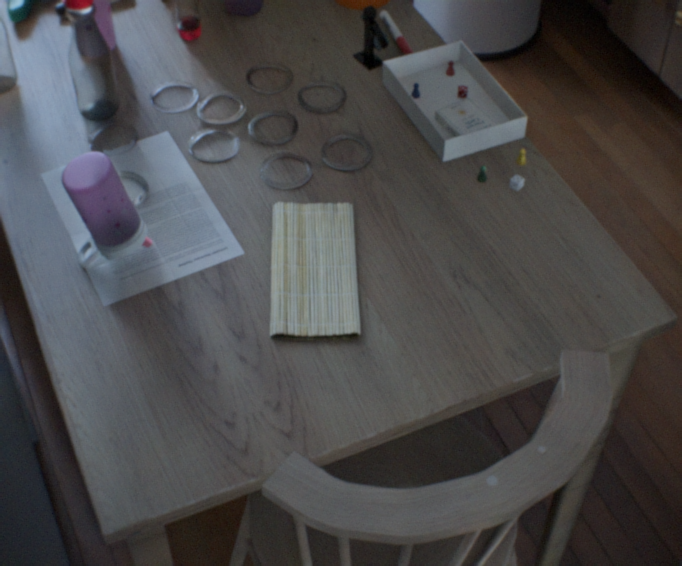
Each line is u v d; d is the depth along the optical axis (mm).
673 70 2684
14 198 1579
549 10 3214
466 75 1769
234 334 1406
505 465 1167
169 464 1273
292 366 1371
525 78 2988
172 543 2033
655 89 2959
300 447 1289
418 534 1111
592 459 1695
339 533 1124
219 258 1496
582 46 3092
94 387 1348
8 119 1702
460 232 1529
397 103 1723
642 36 2762
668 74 2709
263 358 1379
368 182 1599
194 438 1297
